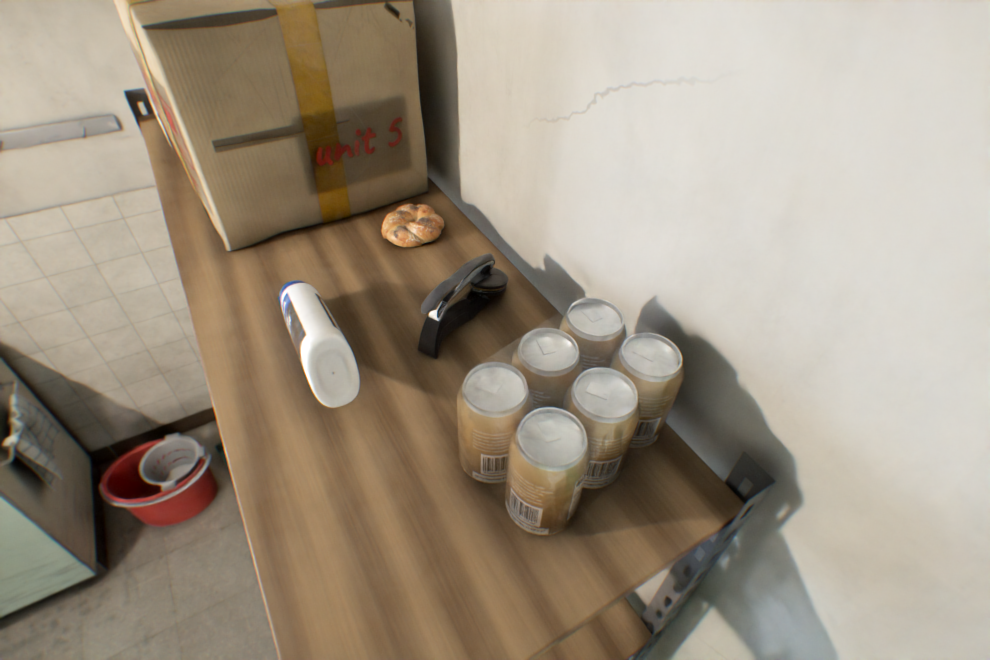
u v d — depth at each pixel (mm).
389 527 483
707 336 516
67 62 1571
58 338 2032
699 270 496
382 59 720
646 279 566
